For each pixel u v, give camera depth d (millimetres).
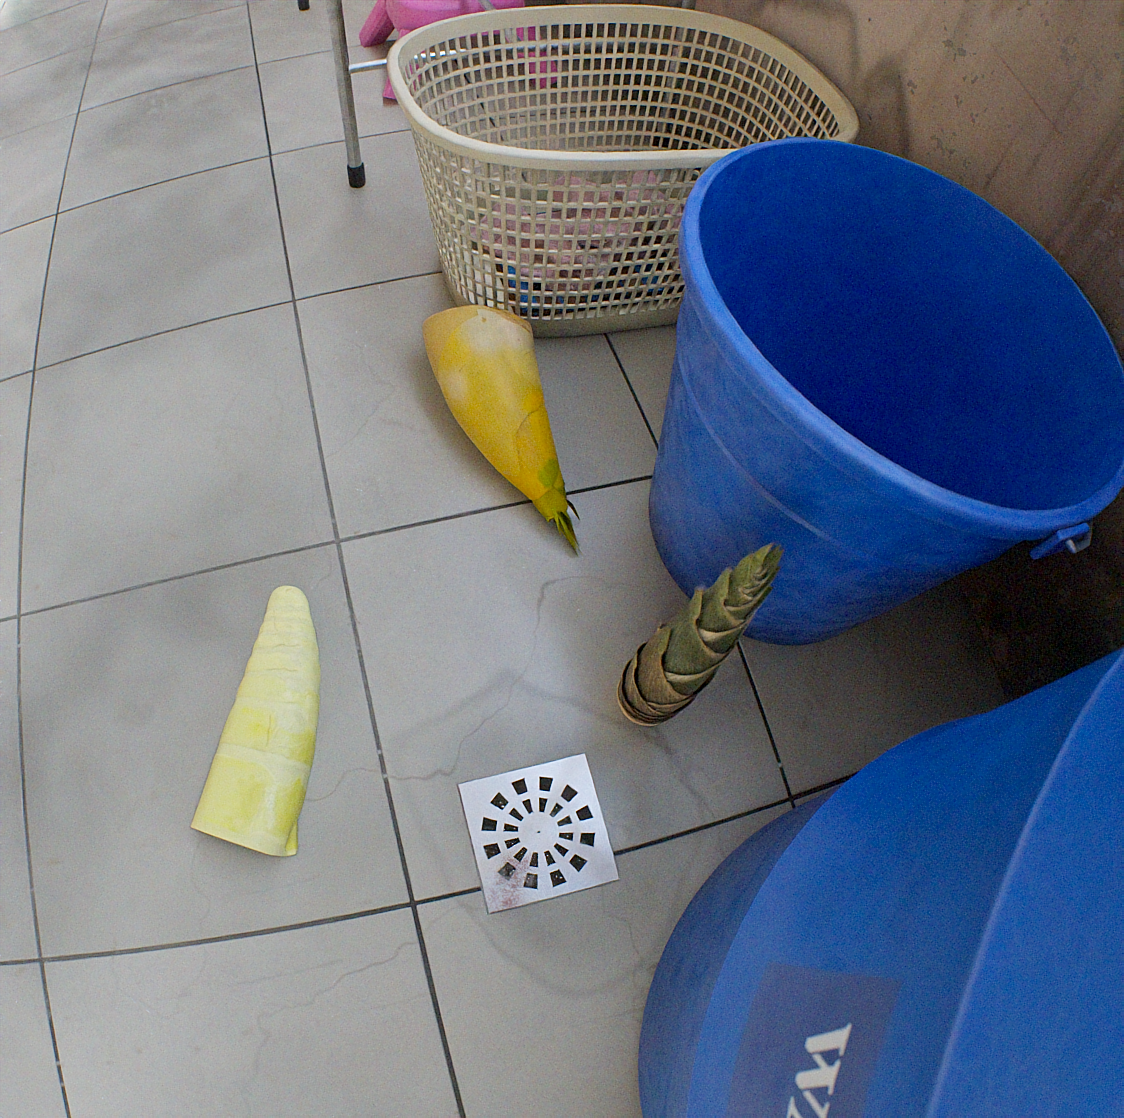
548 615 585
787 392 315
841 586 422
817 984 230
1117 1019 95
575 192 683
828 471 333
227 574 611
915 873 211
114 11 1133
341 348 704
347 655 579
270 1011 475
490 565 604
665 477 526
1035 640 493
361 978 483
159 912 504
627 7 579
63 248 803
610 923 491
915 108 455
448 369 601
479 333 584
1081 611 436
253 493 642
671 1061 353
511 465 597
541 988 475
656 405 663
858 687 549
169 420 679
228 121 896
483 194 525
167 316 737
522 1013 469
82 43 1076
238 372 698
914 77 440
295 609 579
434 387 679
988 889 165
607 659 569
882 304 497
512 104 881
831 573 411
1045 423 395
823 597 447
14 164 905
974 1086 126
